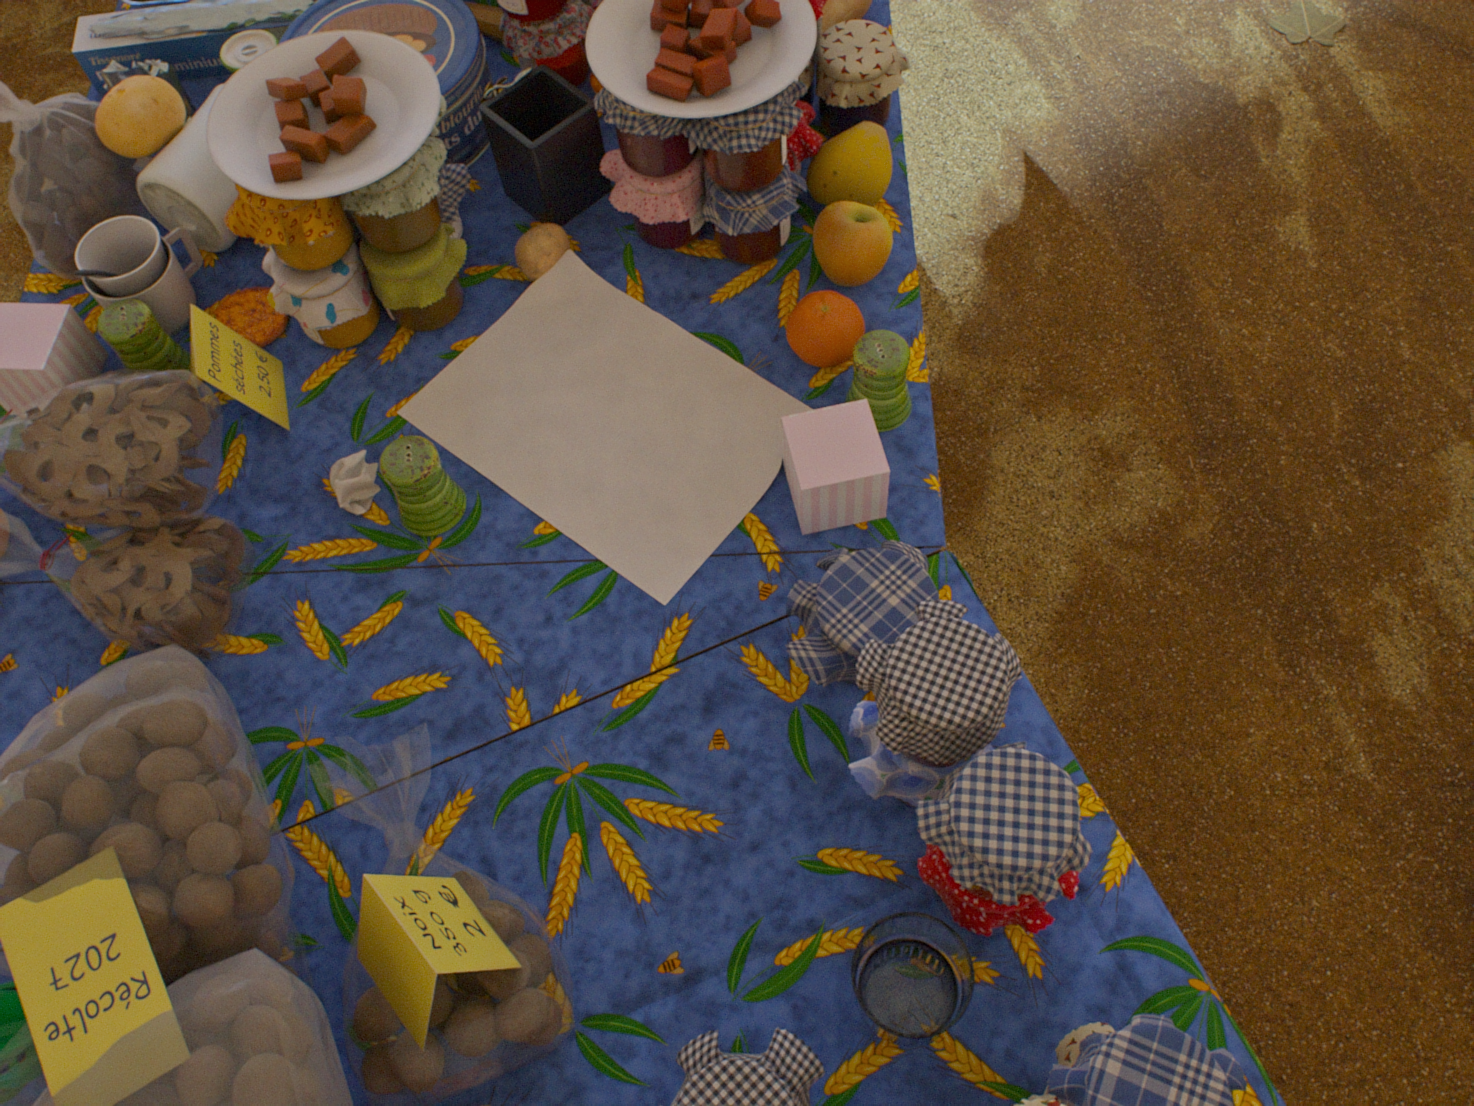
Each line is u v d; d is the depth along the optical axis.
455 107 1.153
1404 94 2.229
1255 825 1.634
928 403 1.055
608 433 1.056
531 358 1.098
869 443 0.958
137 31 1.246
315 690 0.960
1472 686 1.706
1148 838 1.634
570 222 1.172
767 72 0.994
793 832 0.888
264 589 1.004
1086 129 2.232
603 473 1.037
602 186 1.174
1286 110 2.226
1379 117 2.206
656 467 1.037
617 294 1.127
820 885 0.869
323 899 0.884
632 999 0.840
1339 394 1.939
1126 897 0.854
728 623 0.968
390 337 1.119
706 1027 0.829
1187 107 2.243
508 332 1.113
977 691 0.744
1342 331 1.995
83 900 0.709
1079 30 2.352
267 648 0.979
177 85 1.230
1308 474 1.876
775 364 1.081
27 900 0.711
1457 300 2.011
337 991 0.853
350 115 0.983
